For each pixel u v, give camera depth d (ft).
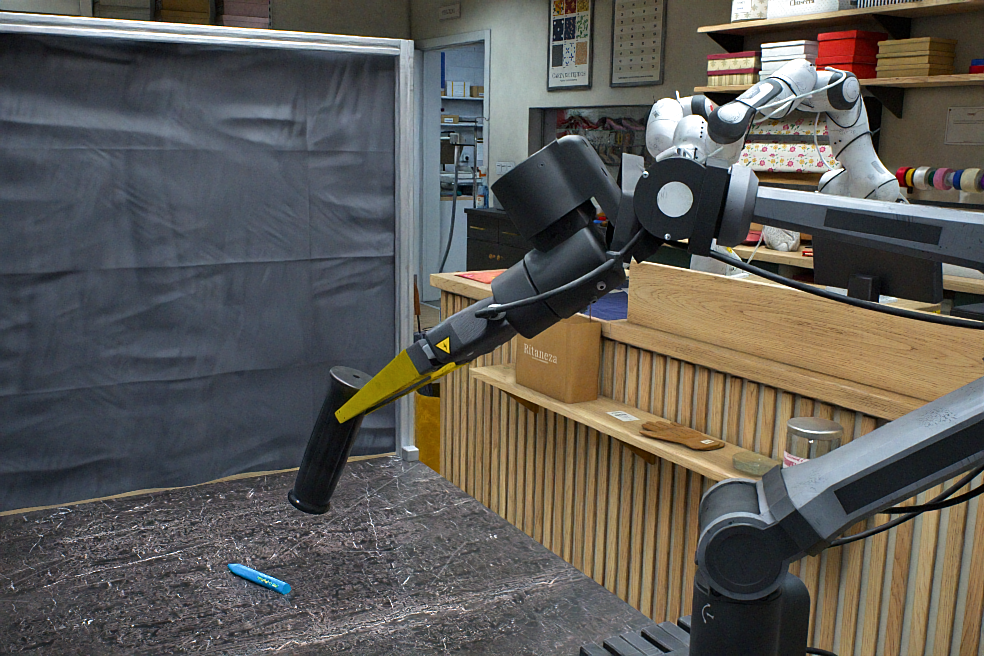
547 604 3.162
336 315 4.415
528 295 2.255
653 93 17.779
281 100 4.079
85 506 3.917
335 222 4.326
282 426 4.346
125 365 3.985
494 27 22.135
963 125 12.719
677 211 2.129
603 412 7.654
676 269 7.359
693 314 7.243
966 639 5.489
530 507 9.311
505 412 9.547
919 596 5.725
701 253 2.118
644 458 7.600
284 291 4.235
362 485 4.205
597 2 18.915
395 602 3.158
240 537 3.644
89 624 2.984
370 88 4.266
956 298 11.229
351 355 4.478
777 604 2.301
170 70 3.834
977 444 2.105
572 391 7.870
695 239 2.116
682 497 7.434
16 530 3.672
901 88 13.372
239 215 4.100
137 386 4.024
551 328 7.958
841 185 9.299
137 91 3.803
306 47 3.992
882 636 6.022
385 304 4.490
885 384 5.870
